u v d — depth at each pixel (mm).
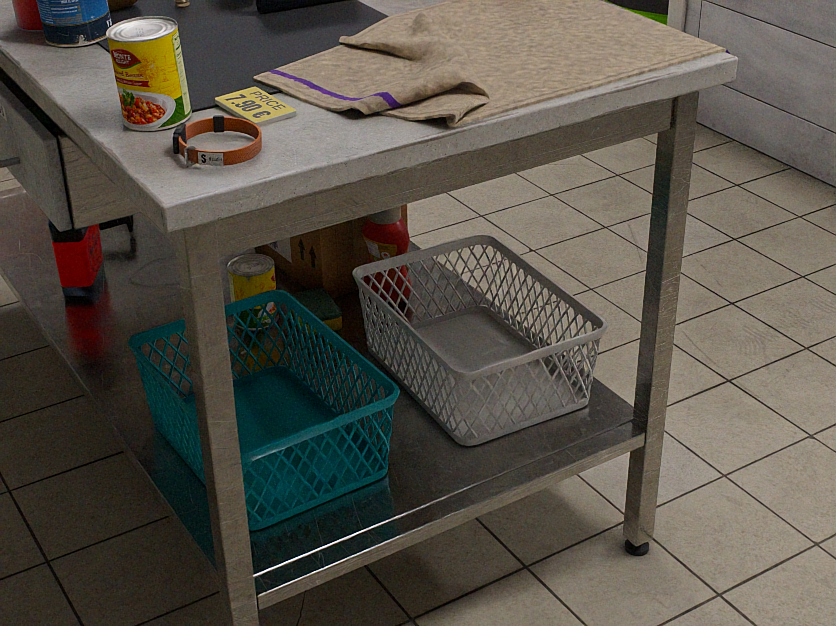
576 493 2085
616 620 1835
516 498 1733
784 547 1965
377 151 1316
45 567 1946
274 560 1602
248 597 1537
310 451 1788
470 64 1459
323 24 1660
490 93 1439
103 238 2366
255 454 1570
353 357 1765
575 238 2859
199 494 1716
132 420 1865
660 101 1558
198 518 1673
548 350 1765
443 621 1838
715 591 1884
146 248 2330
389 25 1641
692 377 2373
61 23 1585
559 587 1895
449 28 1629
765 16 3104
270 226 1329
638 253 2795
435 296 2167
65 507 2069
